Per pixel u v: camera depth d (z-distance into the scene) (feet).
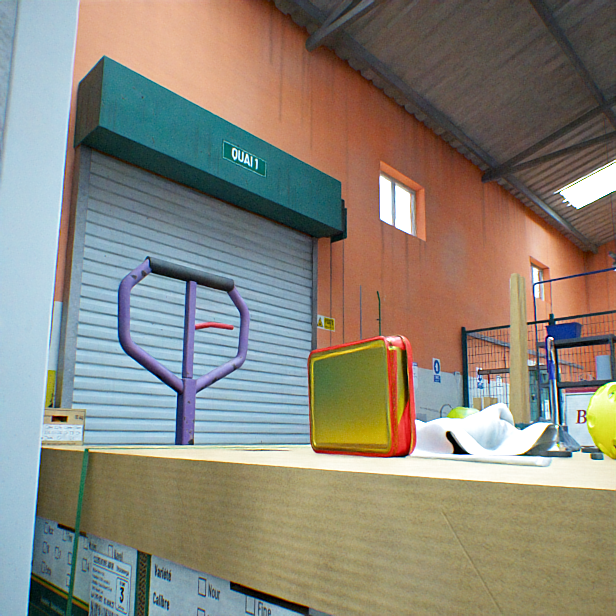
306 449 2.933
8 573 1.229
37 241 1.355
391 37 20.640
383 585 1.100
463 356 25.912
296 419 16.966
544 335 34.446
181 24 15.544
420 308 23.644
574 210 36.118
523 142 28.187
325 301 18.993
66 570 2.259
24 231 1.334
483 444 2.527
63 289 12.270
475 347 25.602
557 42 21.595
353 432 2.126
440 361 24.448
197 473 1.613
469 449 2.259
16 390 1.283
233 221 15.889
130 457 1.919
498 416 2.550
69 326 11.916
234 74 16.885
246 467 1.454
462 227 27.453
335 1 18.881
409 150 24.340
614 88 25.397
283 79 18.558
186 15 15.713
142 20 14.576
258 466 1.419
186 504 1.635
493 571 0.943
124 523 1.894
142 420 13.133
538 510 0.901
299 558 1.276
